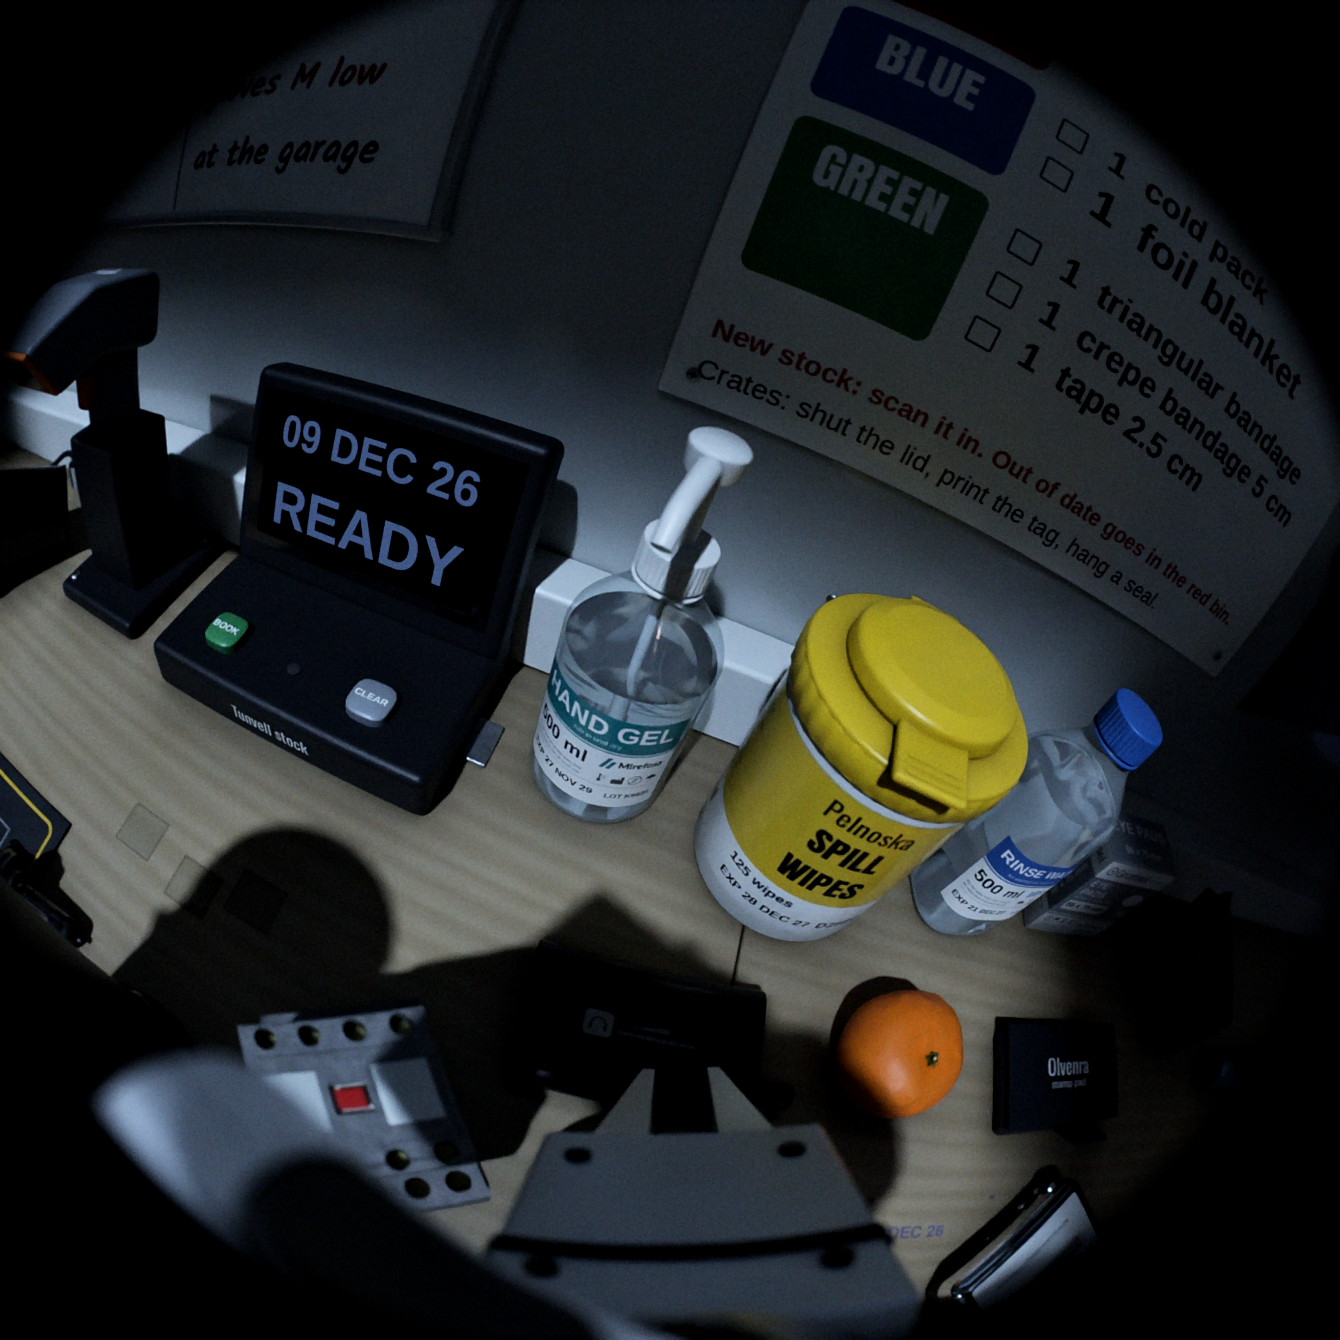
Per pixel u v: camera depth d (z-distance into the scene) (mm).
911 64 173
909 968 336
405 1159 127
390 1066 140
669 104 217
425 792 304
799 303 270
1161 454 259
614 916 316
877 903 363
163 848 251
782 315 276
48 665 280
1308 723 260
